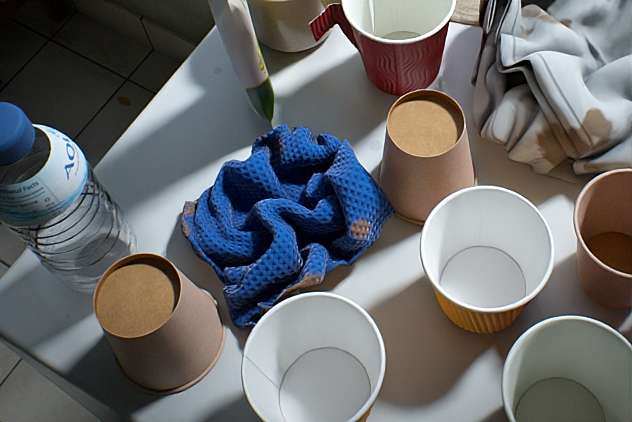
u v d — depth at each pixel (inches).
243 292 25.67
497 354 25.75
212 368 25.63
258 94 28.14
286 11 29.42
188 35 67.96
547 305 26.53
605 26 30.28
